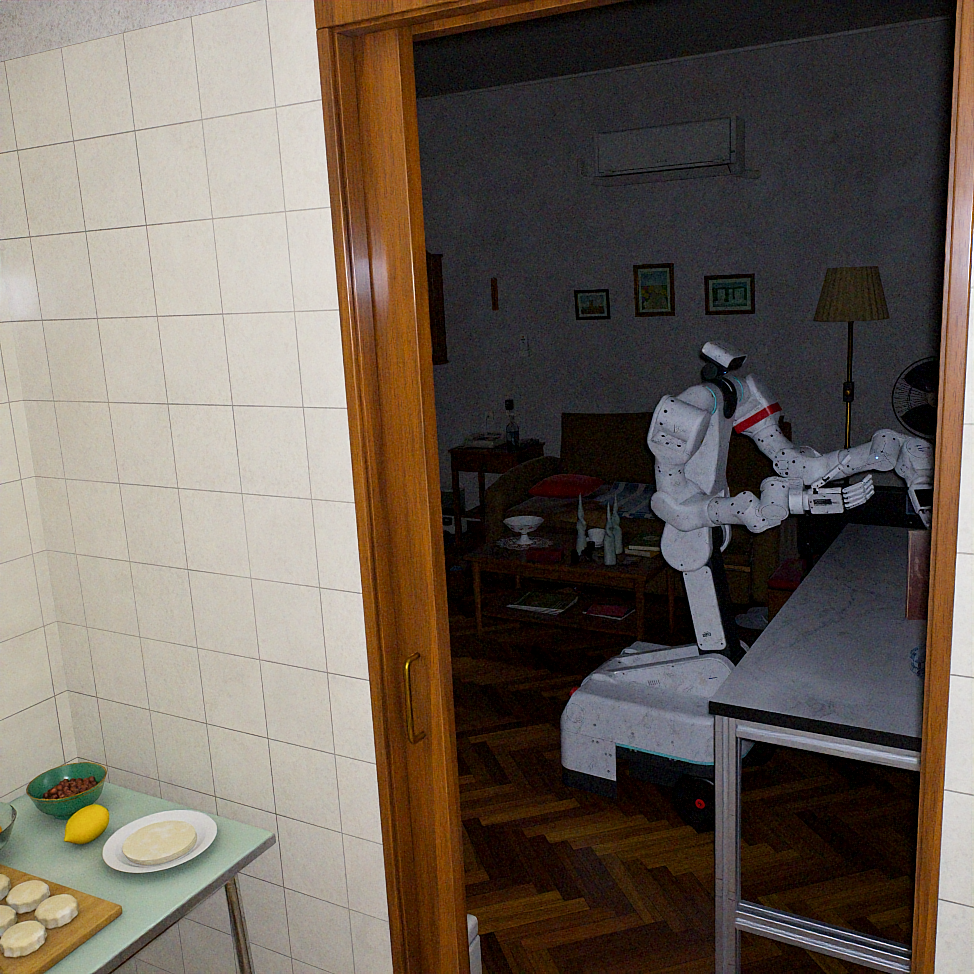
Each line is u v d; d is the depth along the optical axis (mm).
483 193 6061
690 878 2750
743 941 2484
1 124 1746
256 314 1553
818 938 2168
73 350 1779
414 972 1712
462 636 4693
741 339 5481
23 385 1869
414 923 1702
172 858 1642
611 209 5686
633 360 5815
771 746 3278
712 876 2754
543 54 5073
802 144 5115
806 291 5259
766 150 5207
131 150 1609
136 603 1843
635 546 4402
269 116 1461
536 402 6187
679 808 2994
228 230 1545
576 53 5089
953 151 1040
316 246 1469
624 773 3341
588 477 5623
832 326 5232
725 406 2856
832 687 2205
